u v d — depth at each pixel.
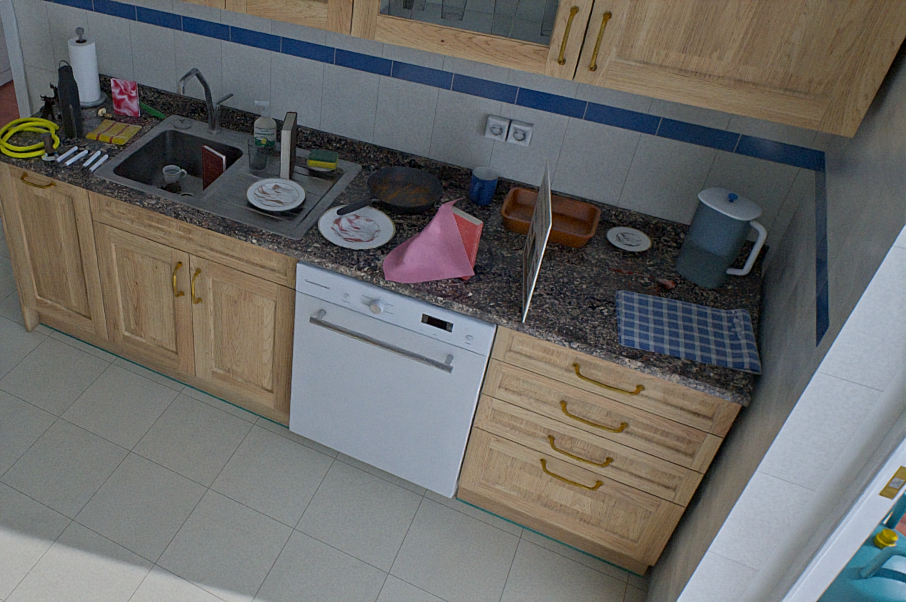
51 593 2.479
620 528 2.370
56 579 2.516
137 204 2.602
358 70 2.651
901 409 1.515
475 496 2.695
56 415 3.050
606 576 2.523
